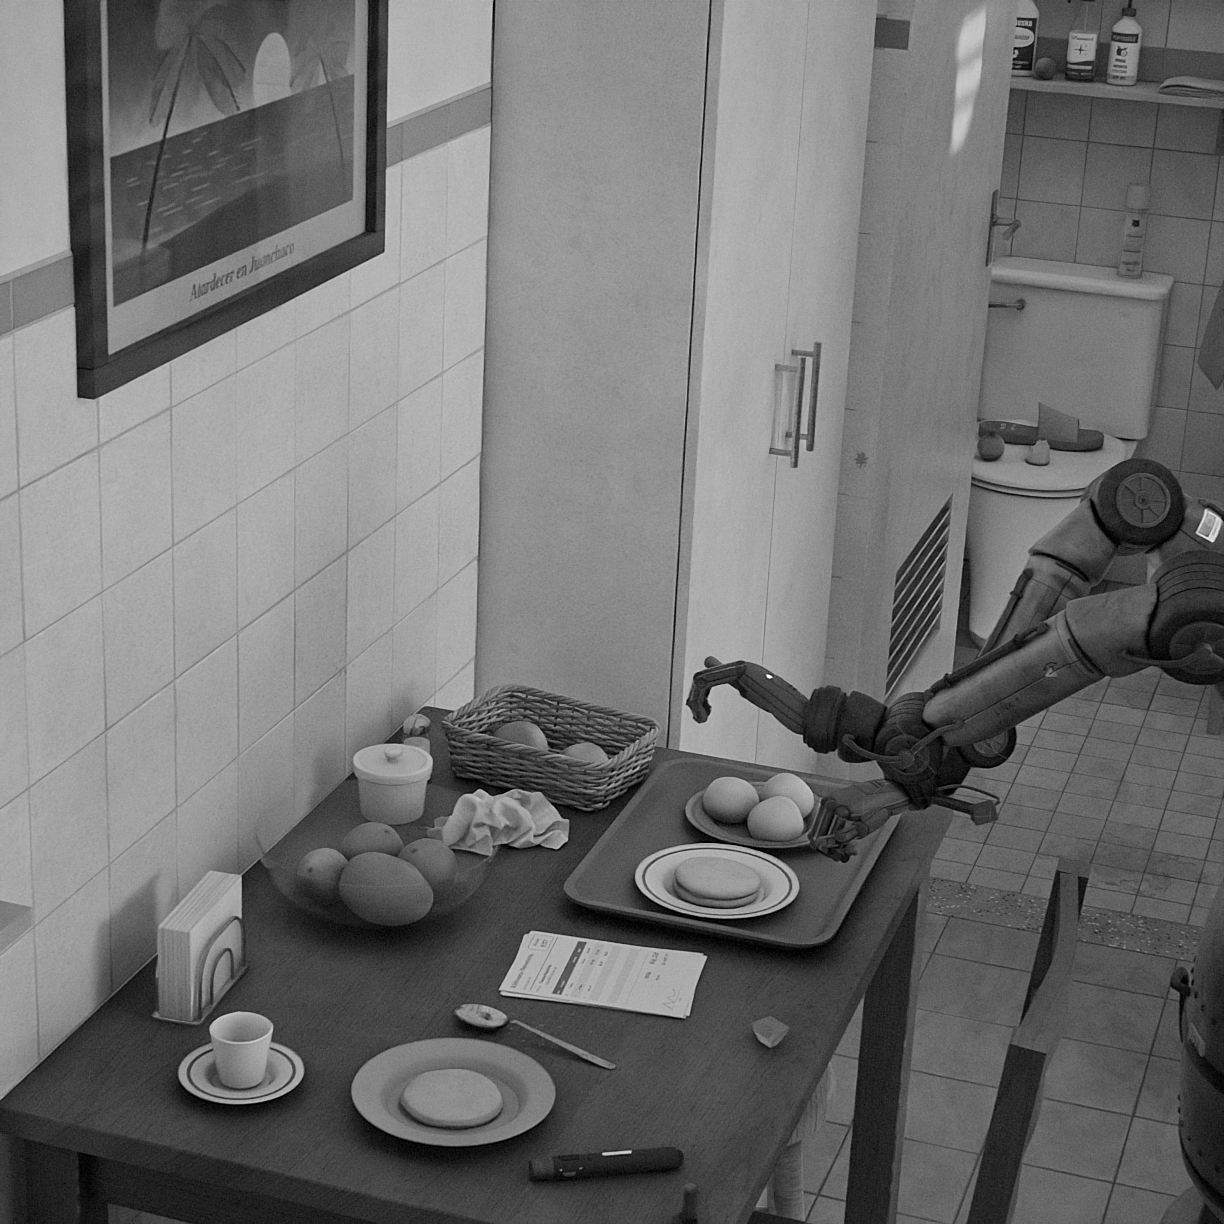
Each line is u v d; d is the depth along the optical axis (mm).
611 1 3327
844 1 3890
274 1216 2528
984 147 5059
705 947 2914
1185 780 5260
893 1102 3397
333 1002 2763
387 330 3201
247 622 2942
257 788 3038
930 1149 3937
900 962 3329
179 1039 2678
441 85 3256
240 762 2981
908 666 5228
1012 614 2759
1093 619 2368
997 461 5669
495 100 3420
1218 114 5913
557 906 2991
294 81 2831
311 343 2990
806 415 4070
